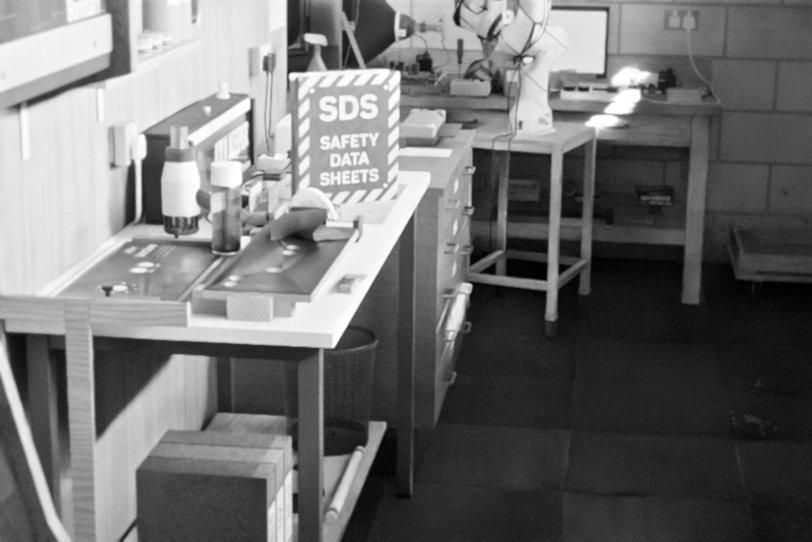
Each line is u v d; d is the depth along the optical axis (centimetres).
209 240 337.0
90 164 329.8
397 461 435.7
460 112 628.3
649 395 525.2
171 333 281.5
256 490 298.1
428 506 432.3
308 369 283.1
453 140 500.1
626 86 655.8
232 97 406.9
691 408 513.3
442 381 458.5
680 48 681.7
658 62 682.3
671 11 674.3
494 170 704.6
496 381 537.0
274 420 433.0
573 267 606.9
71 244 320.2
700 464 465.5
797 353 572.9
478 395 522.7
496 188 703.9
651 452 474.4
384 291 436.8
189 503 300.5
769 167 689.4
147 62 297.6
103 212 339.8
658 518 426.7
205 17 418.5
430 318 437.1
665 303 635.5
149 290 302.7
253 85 479.0
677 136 620.0
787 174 689.1
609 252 707.3
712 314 620.9
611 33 683.6
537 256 626.3
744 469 462.2
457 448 475.2
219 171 326.4
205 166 369.4
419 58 694.7
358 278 310.1
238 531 300.7
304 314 288.5
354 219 342.5
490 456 469.2
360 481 391.4
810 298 646.0
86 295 293.4
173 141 344.0
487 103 622.0
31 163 295.8
